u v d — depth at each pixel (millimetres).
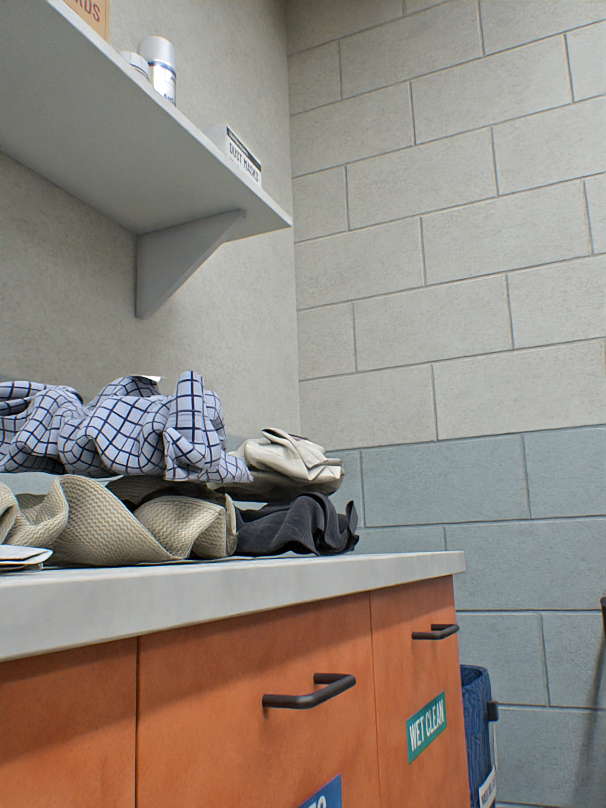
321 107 2075
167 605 425
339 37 2092
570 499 1614
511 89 1844
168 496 720
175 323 1421
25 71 876
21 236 1066
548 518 1626
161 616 418
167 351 1384
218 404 747
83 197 1185
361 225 1954
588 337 1659
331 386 1907
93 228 1222
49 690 360
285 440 1038
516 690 1591
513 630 1615
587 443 1620
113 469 700
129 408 723
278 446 1038
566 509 1613
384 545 1771
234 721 514
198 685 479
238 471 770
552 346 1689
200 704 478
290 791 579
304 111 2097
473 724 1320
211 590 470
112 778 393
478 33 1910
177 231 1292
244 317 1698
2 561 464
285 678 594
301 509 984
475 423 1732
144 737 422
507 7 1889
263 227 1319
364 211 1958
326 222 2001
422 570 942
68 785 364
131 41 1396
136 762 416
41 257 1099
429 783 927
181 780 450
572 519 1605
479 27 1912
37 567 475
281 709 581
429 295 1838
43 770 350
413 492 1765
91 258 1208
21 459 729
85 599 362
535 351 1703
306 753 613
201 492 820
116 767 397
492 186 1819
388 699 820
